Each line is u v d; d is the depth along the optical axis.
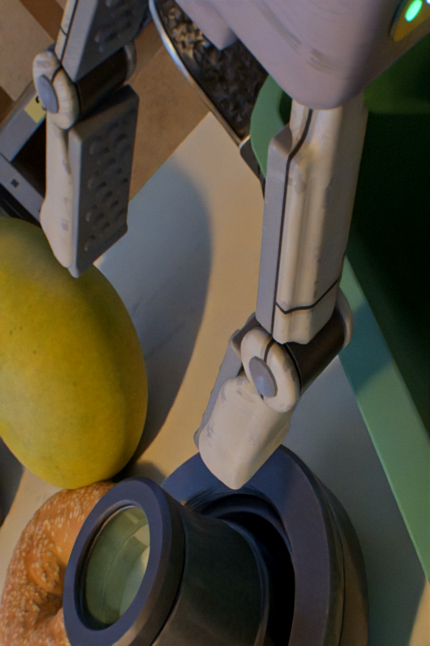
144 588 0.250
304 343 0.141
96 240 0.183
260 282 0.134
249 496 0.312
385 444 0.183
